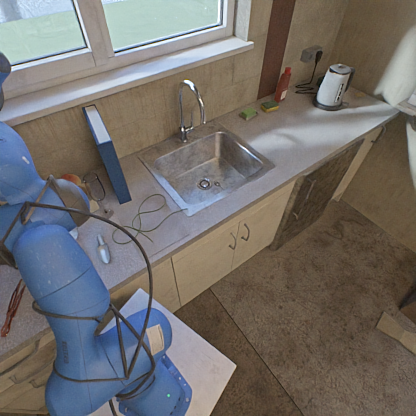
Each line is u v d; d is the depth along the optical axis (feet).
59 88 3.516
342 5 5.375
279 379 4.990
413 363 5.153
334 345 5.354
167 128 4.679
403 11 4.782
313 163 4.379
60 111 3.441
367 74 5.737
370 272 6.351
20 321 2.813
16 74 3.172
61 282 1.462
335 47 6.031
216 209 3.769
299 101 5.606
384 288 6.101
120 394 1.834
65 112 3.486
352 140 4.772
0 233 1.554
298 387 4.911
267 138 4.804
